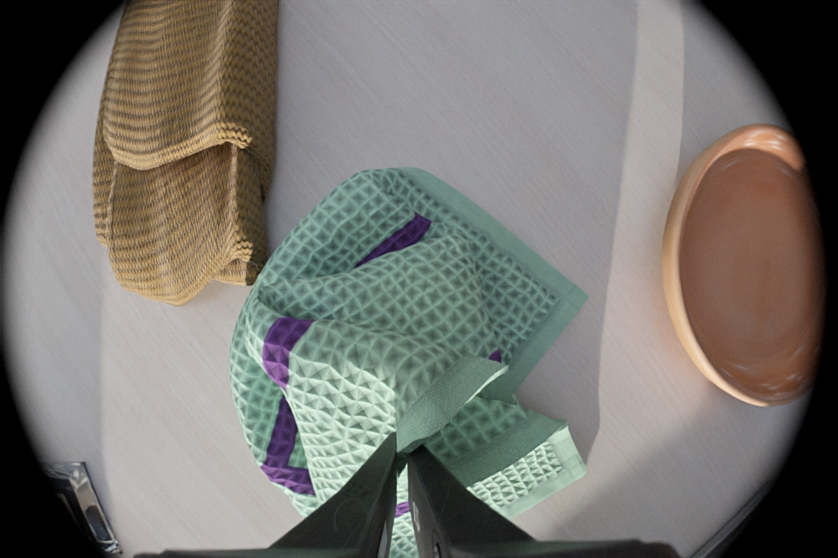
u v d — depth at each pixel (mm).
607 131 185
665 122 185
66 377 187
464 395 106
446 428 129
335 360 114
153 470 188
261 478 188
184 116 151
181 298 169
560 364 187
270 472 158
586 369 187
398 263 155
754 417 188
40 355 186
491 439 128
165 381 187
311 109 184
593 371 187
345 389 115
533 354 184
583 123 185
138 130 153
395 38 183
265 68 164
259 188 170
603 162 185
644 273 186
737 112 184
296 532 63
